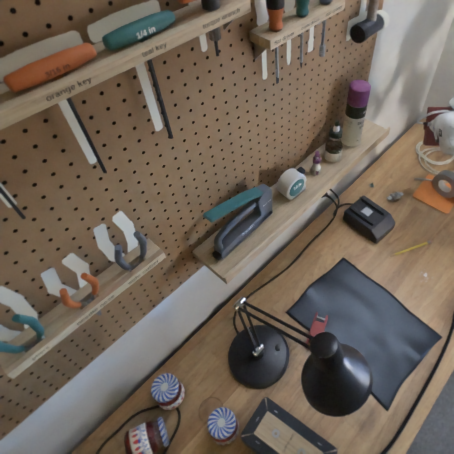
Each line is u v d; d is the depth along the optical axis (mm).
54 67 413
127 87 539
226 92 698
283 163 999
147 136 611
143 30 468
